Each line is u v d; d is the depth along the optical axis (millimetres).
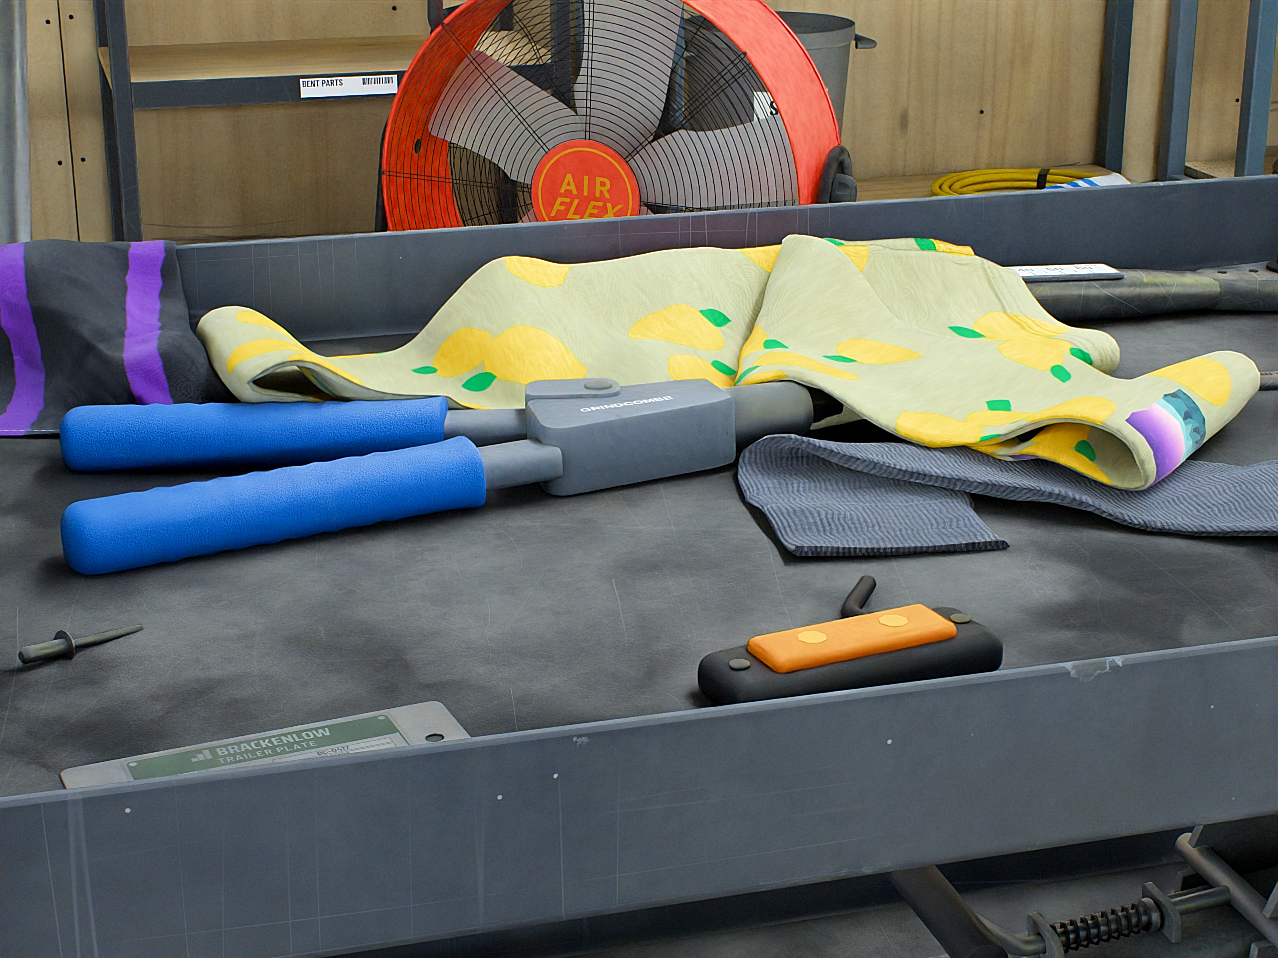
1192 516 723
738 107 3870
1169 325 960
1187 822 539
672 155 3212
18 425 824
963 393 813
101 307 862
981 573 687
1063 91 4511
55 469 780
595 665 621
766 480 755
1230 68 4601
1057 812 527
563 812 489
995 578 683
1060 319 953
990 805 521
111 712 592
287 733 579
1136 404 755
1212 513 724
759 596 669
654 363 835
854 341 862
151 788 459
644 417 754
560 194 3183
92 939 467
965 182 4269
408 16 4088
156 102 3555
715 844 503
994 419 791
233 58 3797
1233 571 688
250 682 611
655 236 971
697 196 3252
